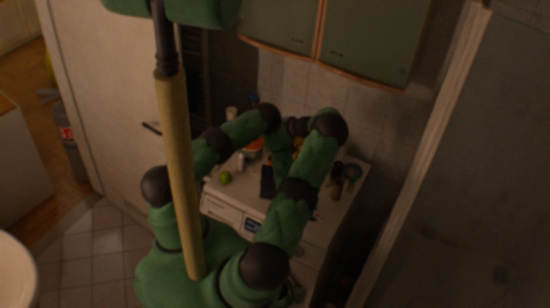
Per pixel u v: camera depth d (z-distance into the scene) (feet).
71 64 6.153
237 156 6.188
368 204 7.134
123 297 7.089
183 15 1.786
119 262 7.619
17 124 7.121
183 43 6.560
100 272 7.399
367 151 6.443
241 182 5.804
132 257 7.741
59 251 7.599
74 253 7.620
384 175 6.565
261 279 2.826
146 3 1.780
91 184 8.992
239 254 3.210
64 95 7.006
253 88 6.815
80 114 6.982
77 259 7.531
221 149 3.609
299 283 5.806
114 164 7.319
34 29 13.390
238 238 3.824
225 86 7.103
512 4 4.163
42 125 10.296
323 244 5.167
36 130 10.126
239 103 7.186
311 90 6.264
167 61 1.980
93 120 6.799
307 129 4.492
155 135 5.866
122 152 6.830
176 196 2.660
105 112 6.370
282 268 2.878
